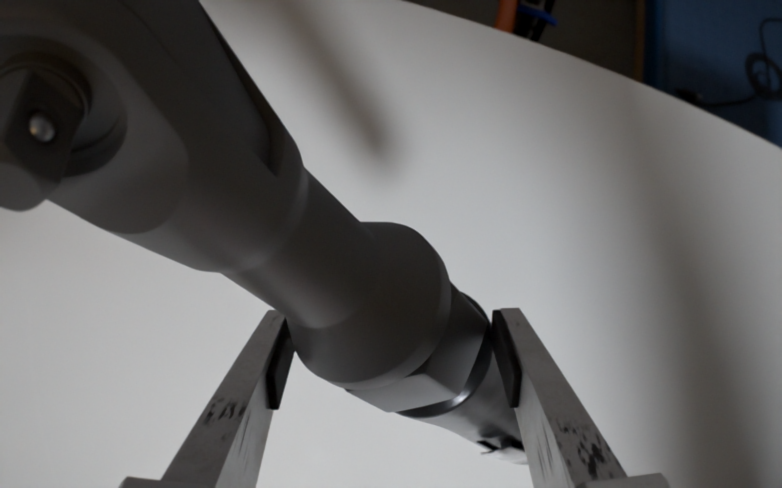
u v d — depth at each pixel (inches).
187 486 3.24
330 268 4.45
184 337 17.05
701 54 36.62
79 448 15.96
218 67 3.23
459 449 16.79
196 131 3.06
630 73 58.68
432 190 18.64
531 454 4.59
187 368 16.84
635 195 19.10
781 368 17.96
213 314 17.28
